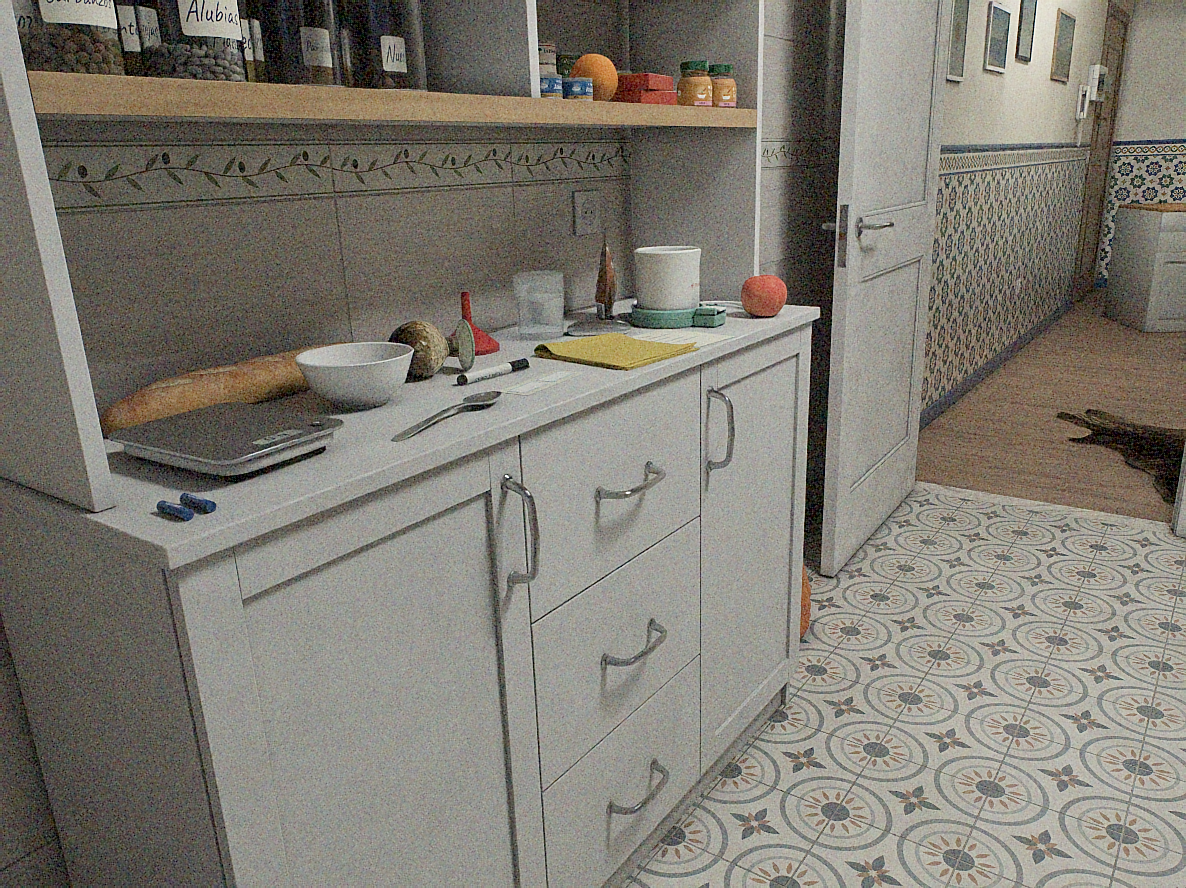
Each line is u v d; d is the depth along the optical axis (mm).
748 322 1639
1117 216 6301
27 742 1090
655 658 1467
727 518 1625
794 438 1814
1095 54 6166
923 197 2910
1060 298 6496
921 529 2976
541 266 1738
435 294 1523
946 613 2432
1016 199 4901
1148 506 3098
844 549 2698
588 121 1304
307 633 891
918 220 2861
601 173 1847
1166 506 3093
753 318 1678
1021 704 2023
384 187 1401
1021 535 2903
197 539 756
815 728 1964
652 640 1450
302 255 1300
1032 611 2426
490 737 1156
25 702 1064
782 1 2372
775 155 2474
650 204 1904
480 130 1551
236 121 1144
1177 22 7092
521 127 1633
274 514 815
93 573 852
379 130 1377
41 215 741
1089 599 2479
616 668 1371
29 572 946
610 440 1263
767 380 1674
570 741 1297
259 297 1254
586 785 1351
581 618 1271
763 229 2483
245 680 830
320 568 892
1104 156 7164
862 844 1630
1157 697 2030
